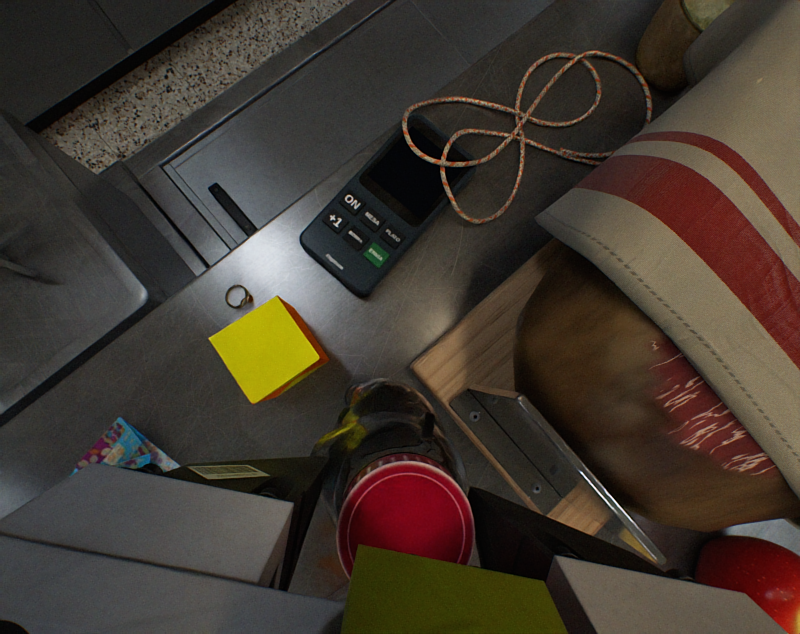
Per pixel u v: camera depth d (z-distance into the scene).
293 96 0.530
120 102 1.409
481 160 0.306
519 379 0.215
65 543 0.054
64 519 0.058
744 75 0.145
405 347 0.304
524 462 0.268
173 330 0.293
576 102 0.341
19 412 0.298
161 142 0.503
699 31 0.286
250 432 0.288
